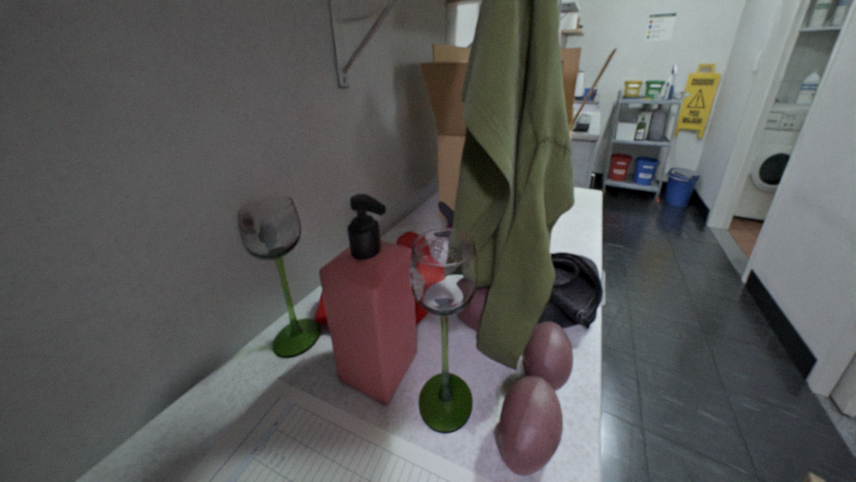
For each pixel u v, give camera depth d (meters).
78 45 0.258
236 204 0.396
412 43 0.706
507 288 0.332
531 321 0.321
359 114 0.580
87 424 0.298
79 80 0.262
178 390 0.366
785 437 1.271
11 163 0.237
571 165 0.325
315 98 0.484
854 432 1.282
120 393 0.317
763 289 1.910
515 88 0.272
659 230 2.825
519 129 0.331
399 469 0.282
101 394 0.304
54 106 0.252
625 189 3.734
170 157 0.327
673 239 2.679
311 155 0.493
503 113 0.267
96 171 0.278
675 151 3.456
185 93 0.330
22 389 0.258
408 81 0.714
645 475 1.165
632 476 1.163
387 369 0.321
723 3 2.912
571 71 0.776
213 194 0.370
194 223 0.356
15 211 0.242
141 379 0.332
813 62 2.756
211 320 0.389
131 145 0.297
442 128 0.651
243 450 0.298
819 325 1.466
